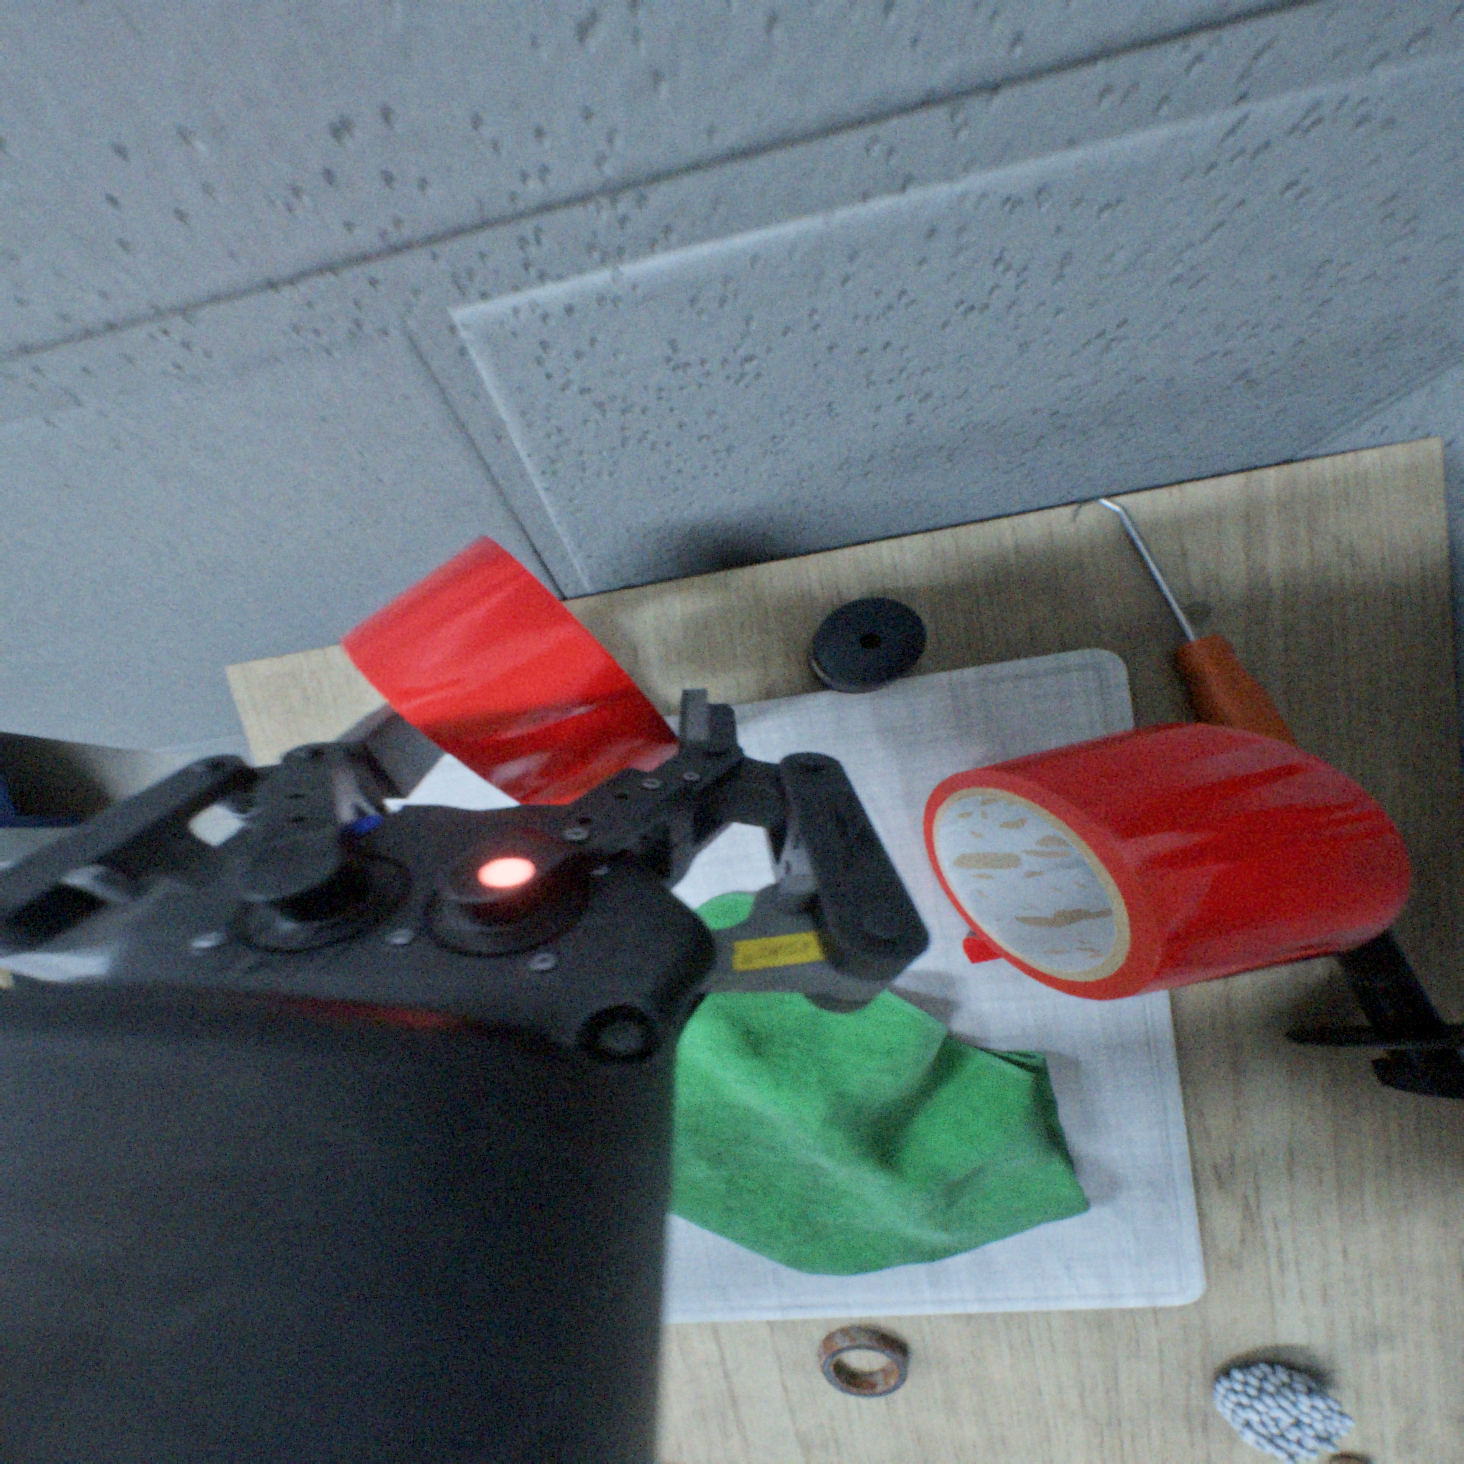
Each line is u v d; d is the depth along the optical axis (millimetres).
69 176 83
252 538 174
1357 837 98
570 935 60
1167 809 106
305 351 116
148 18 69
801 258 110
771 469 174
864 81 84
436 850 74
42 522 154
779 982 65
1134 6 80
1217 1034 203
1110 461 196
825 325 126
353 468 150
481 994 54
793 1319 238
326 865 61
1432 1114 200
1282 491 176
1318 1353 218
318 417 132
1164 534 181
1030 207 106
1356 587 178
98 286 98
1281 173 106
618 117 85
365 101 79
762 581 195
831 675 180
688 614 199
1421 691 181
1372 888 99
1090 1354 227
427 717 111
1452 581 177
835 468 178
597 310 115
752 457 167
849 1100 187
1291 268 127
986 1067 199
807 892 64
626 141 88
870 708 195
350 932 62
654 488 176
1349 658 181
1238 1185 211
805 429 158
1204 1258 216
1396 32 88
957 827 180
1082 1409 231
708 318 120
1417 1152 203
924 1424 239
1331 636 181
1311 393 173
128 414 124
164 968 58
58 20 68
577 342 121
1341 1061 201
